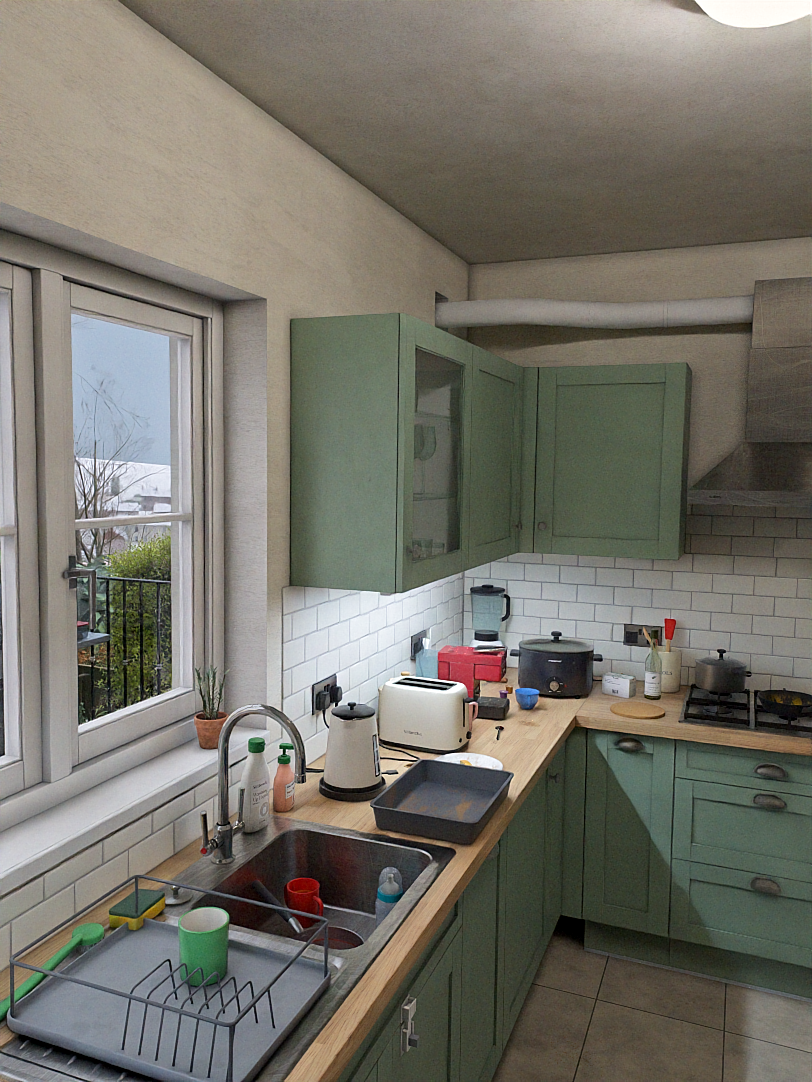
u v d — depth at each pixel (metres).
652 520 3.215
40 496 1.720
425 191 2.754
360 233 2.703
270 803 2.236
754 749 2.898
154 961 1.518
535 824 2.756
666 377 3.153
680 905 3.025
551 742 2.765
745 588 3.410
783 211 2.932
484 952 2.240
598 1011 2.874
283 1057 1.282
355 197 2.659
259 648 2.286
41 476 1.715
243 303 2.229
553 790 2.967
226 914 1.493
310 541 2.342
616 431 3.240
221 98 1.985
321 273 2.473
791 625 3.359
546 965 3.131
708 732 2.910
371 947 1.572
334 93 2.046
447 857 1.932
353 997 1.430
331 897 2.056
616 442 3.243
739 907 2.960
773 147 2.358
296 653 2.421
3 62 1.420
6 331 1.650
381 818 2.074
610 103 2.084
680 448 3.152
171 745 2.129
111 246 1.700
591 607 3.641
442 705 2.616
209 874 1.842
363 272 2.736
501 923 2.362
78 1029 1.338
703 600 3.472
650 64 1.885
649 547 3.218
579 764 3.122
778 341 3.100
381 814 2.072
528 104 2.093
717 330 3.386
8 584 1.695
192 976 1.443
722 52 1.830
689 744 2.974
